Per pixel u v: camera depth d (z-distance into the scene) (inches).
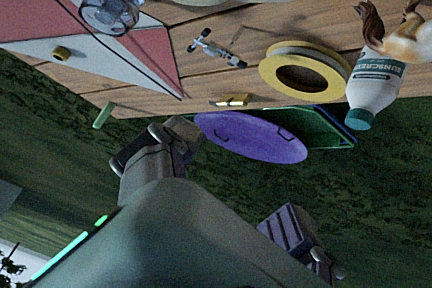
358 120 26.37
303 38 31.44
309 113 97.98
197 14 33.03
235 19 32.07
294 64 32.30
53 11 39.42
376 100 26.61
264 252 2.68
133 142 5.03
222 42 35.23
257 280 2.27
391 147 101.85
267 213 190.97
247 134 111.17
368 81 27.19
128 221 2.22
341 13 27.96
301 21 29.90
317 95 35.02
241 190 173.26
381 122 94.79
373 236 169.90
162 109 51.33
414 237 154.98
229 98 42.15
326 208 157.80
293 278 2.64
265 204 179.34
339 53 31.83
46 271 2.53
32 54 49.35
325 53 31.77
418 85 31.81
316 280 2.92
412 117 89.14
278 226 6.30
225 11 32.15
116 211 2.56
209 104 46.05
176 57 39.71
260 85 39.22
